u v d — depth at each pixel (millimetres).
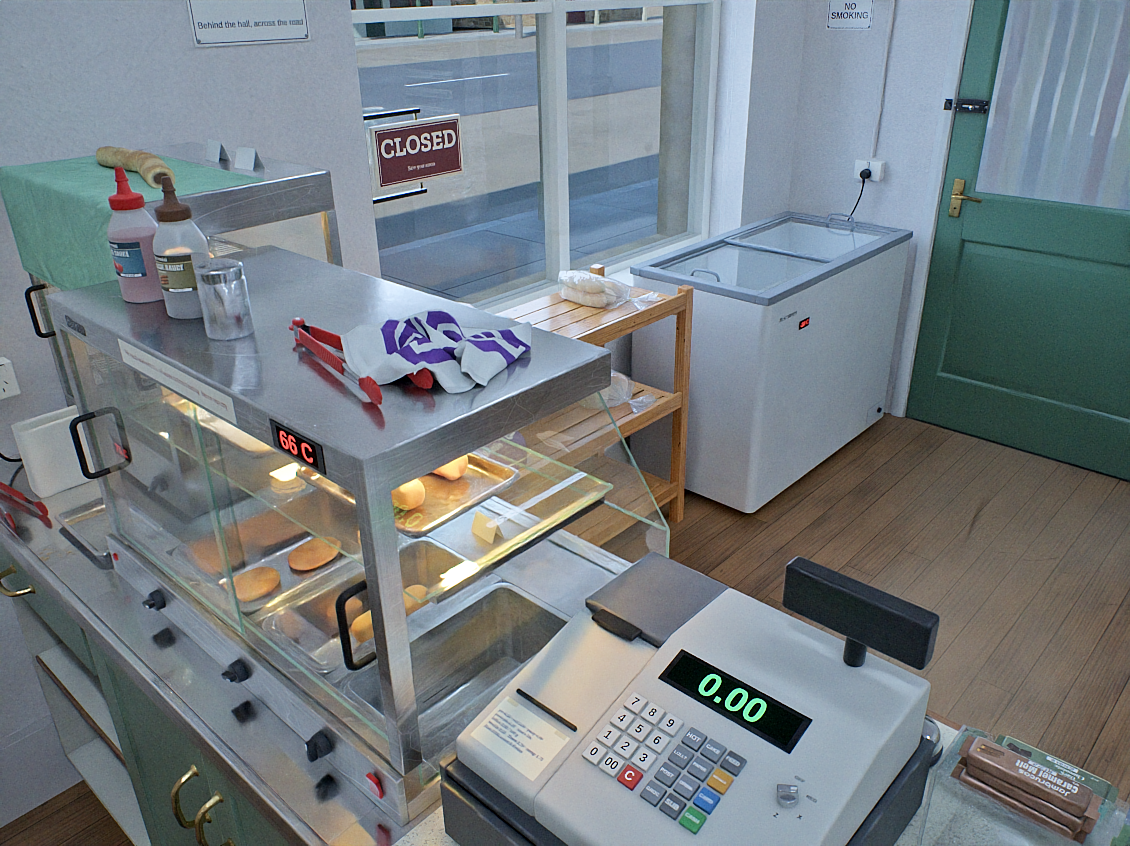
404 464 923
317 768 1177
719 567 3123
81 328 1307
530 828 958
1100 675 2617
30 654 2131
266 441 1014
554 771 977
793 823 879
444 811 1045
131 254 1293
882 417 4150
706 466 3409
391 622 975
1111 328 3449
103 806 2266
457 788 1022
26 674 2160
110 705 1630
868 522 3361
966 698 2542
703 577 1183
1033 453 3816
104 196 1510
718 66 3748
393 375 1023
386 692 1021
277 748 1210
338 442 914
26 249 1806
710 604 1132
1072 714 2482
